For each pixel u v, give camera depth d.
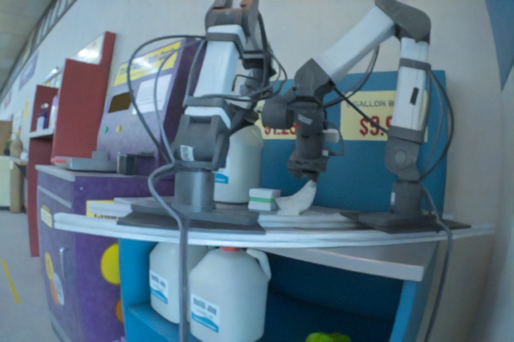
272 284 1.010
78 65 1.737
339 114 0.896
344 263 0.388
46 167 1.126
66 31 2.957
